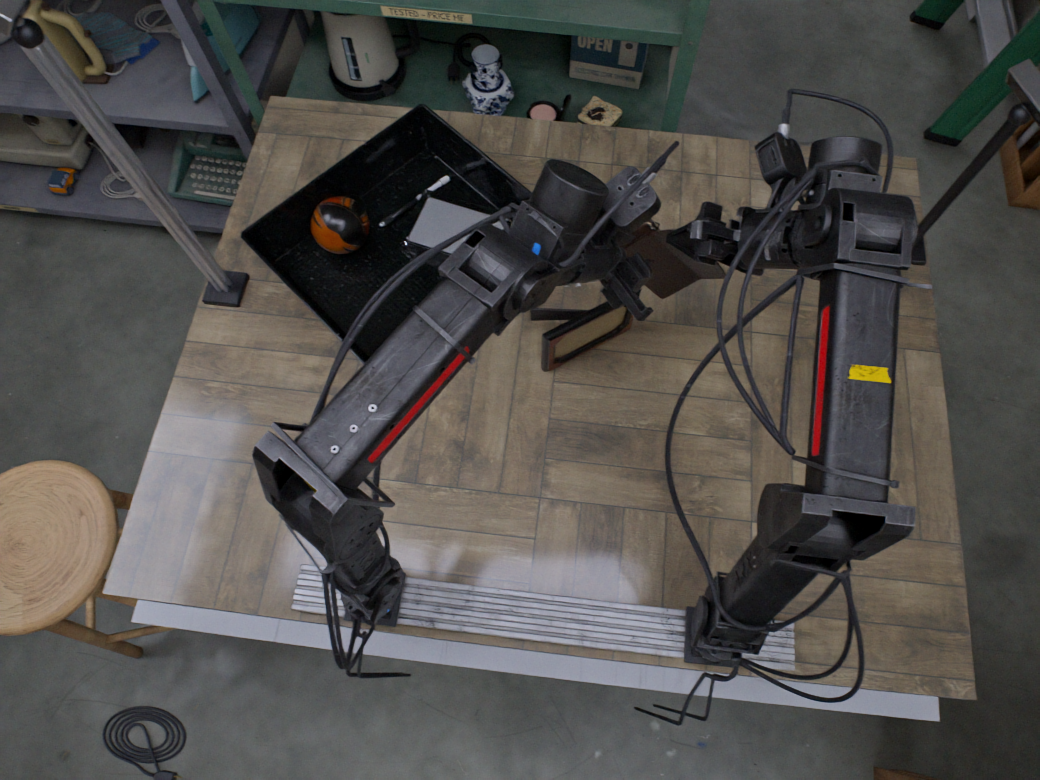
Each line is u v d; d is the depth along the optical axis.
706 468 1.022
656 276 0.866
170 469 1.015
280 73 2.000
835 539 0.576
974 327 2.003
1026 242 2.117
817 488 0.539
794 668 0.900
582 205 0.605
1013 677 1.642
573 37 1.559
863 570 0.967
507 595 0.933
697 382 1.074
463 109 1.627
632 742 1.587
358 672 0.891
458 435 1.039
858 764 1.571
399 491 1.006
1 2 0.622
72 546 1.139
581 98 1.642
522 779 1.557
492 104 1.566
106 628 1.671
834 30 2.454
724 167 1.232
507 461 1.024
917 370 1.084
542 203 0.612
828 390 0.543
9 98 1.586
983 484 1.824
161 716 1.593
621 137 1.256
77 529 1.150
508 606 0.927
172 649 1.655
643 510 0.998
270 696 1.618
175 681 1.628
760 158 0.691
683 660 0.921
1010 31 2.054
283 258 1.152
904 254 0.545
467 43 1.699
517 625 0.918
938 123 2.183
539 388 1.068
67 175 1.980
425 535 0.982
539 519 0.992
